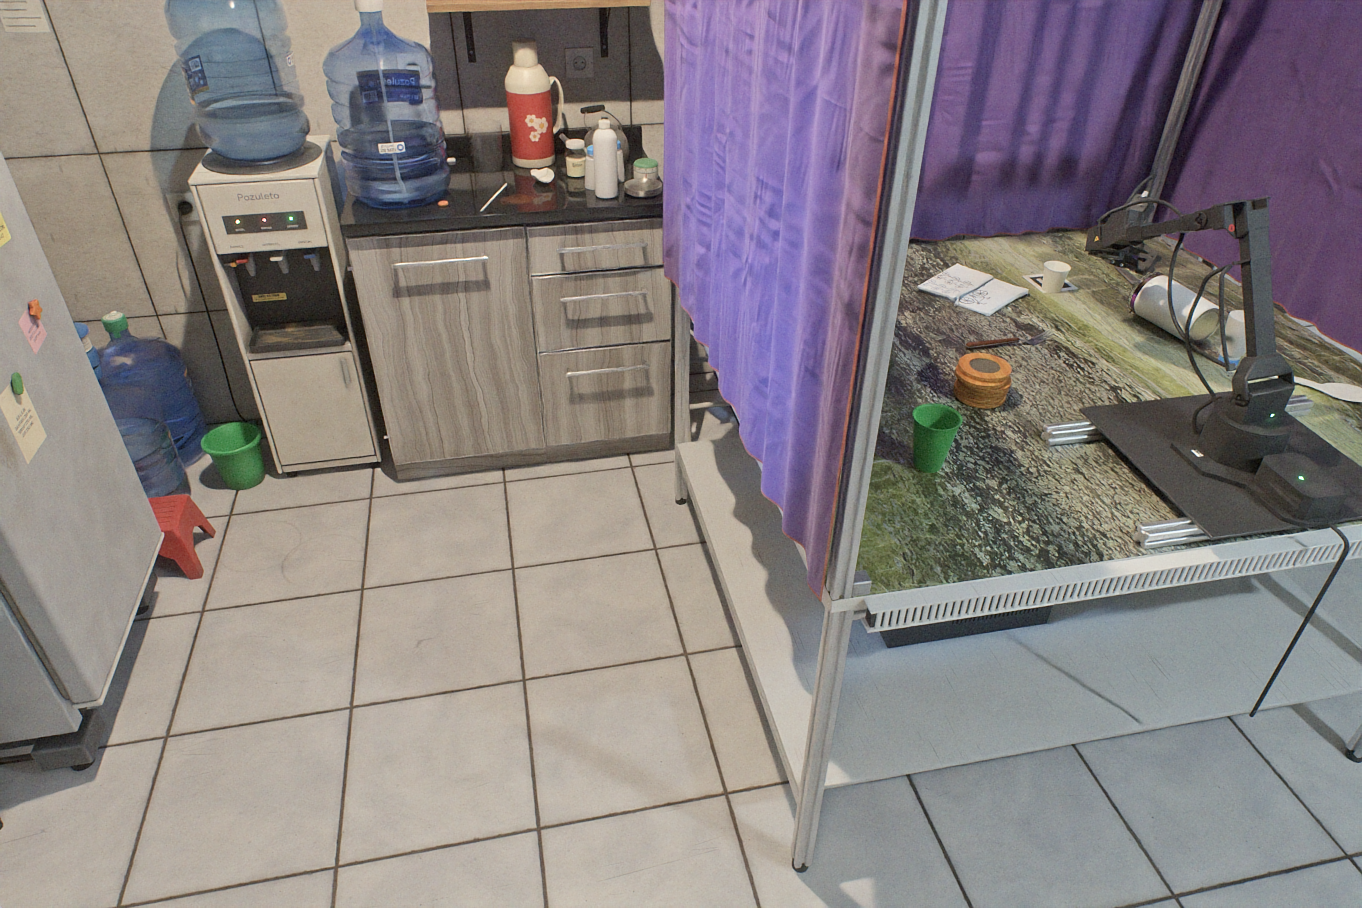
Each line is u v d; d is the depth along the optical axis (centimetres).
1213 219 151.5
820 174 114.6
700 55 167.2
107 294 276.6
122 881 178.9
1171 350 198.7
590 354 268.8
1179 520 146.9
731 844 186.4
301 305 264.9
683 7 178.4
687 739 207.2
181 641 229.5
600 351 269.0
